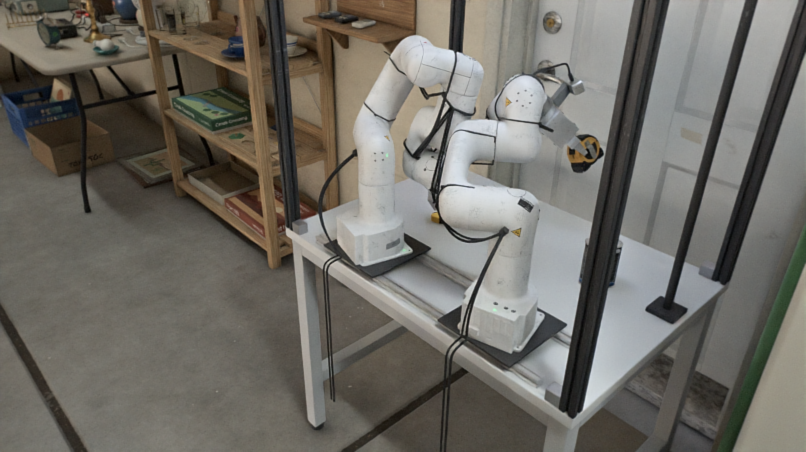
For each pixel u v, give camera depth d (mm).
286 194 1541
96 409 1992
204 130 2787
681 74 1597
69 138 3800
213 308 2441
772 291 1490
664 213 1765
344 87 2489
